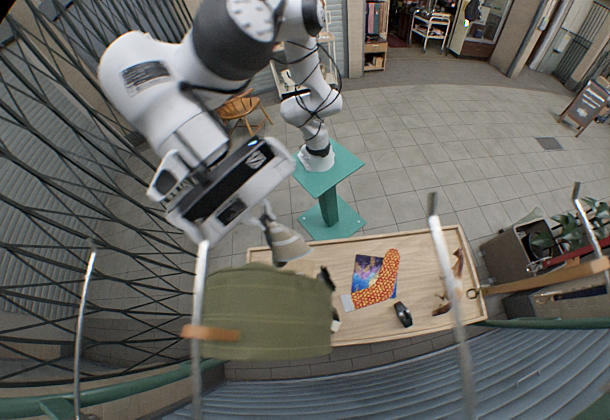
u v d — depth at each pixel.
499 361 0.660
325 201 1.232
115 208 2.122
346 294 0.651
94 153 1.963
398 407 0.597
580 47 1.897
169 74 0.148
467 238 1.452
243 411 0.701
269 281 0.171
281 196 1.825
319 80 0.574
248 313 0.151
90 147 1.885
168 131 0.165
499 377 0.536
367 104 2.381
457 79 2.642
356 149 2.003
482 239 1.430
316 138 0.778
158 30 1.540
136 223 1.925
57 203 1.399
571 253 0.202
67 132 1.485
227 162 0.186
